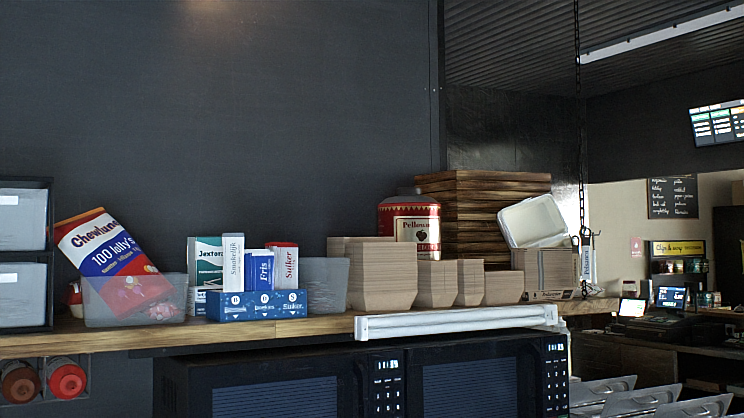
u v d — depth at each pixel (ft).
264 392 5.665
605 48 15.395
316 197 8.336
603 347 19.638
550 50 15.999
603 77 18.761
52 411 6.931
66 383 5.141
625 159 20.121
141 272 5.919
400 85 8.943
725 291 23.273
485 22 13.900
